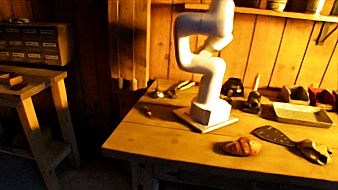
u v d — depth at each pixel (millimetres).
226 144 790
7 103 1107
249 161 707
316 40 1098
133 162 824
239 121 943
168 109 1017
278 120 943
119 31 1128
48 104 1704
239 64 1253
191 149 758
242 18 1125
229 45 1211
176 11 1175
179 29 690
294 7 1043
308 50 1132
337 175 648
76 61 1454
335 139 834
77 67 1476
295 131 882
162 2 1164
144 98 1112
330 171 664
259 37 1155
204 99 880
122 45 1164
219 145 784
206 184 795
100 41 1351
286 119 927
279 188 732
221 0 666
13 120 1898
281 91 1216
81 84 1544
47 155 1314
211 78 828
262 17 1100
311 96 1125
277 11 928
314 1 920
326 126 899
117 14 1060
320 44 1097
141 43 1139
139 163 820
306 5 1027
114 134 819
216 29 654
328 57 1127
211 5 679
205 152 745
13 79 1101
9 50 1322
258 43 1172
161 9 1184
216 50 924
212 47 909
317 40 1097
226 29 652
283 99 1169
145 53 1163
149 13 1182
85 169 1707
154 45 1297
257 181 734
